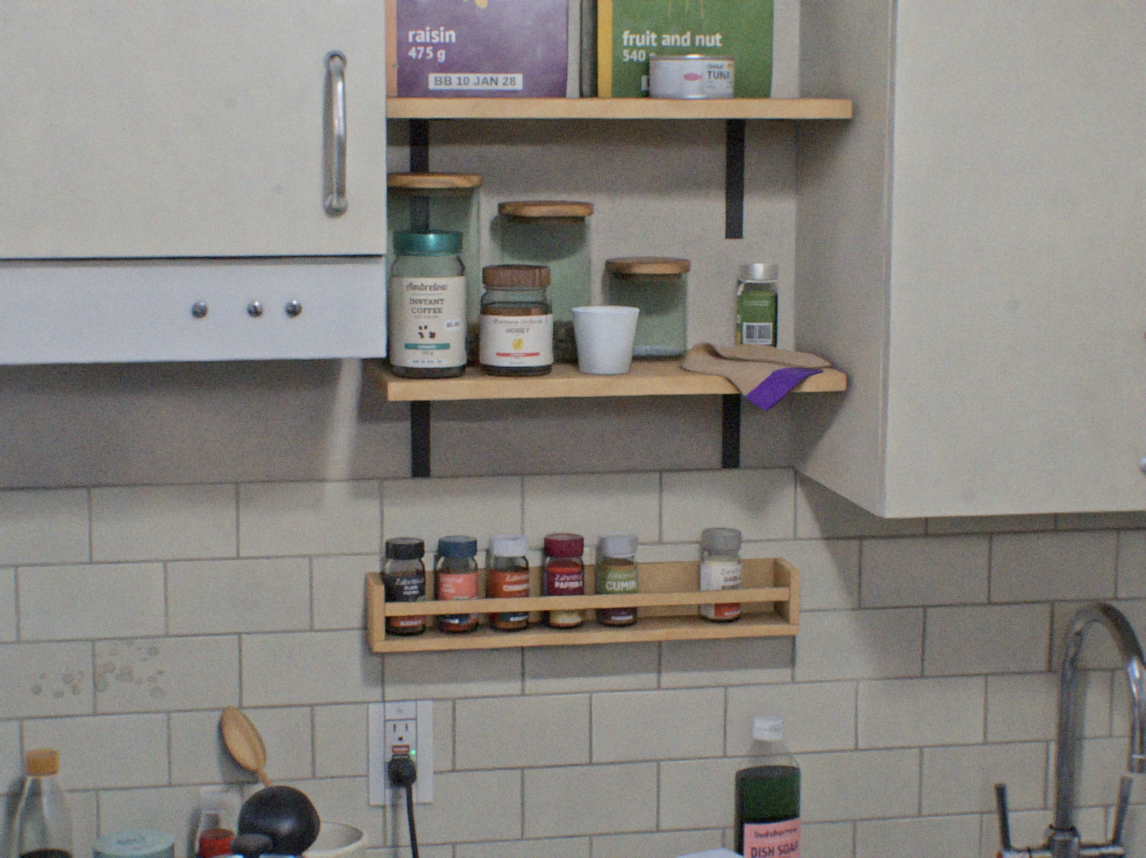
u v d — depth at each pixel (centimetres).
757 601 251.1
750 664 259.2
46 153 206.3
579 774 257.3
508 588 247.0
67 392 241.5
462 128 245.2
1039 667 265.8
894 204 221.7
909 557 260.9
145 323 212.1
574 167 248.0
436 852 255.5
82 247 208.1
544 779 256.6
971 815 267.0
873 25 225.5
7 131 205.4
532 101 224.0
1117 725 268.7
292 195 210.9
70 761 246.5
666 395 253.6
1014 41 221.6
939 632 262.9
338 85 206.1
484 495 250.7
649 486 254.0
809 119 246.9
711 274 252.6
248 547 246.7
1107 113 224.4
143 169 208.1
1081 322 227.0
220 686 248.3
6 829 246.2
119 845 239.0
